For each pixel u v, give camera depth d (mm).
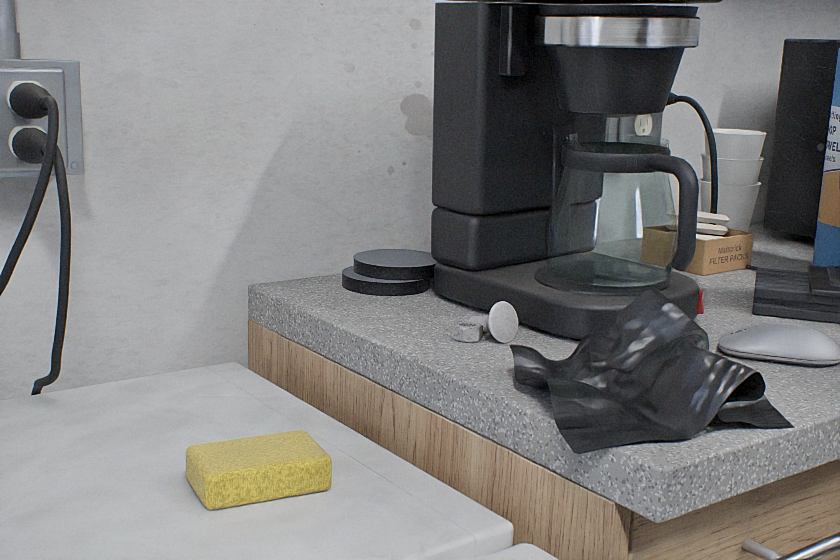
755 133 1440
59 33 992
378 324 1016
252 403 990
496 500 839
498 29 1017
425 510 778
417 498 799
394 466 856
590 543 755
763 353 932
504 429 821
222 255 1141
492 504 843
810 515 891
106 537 721
